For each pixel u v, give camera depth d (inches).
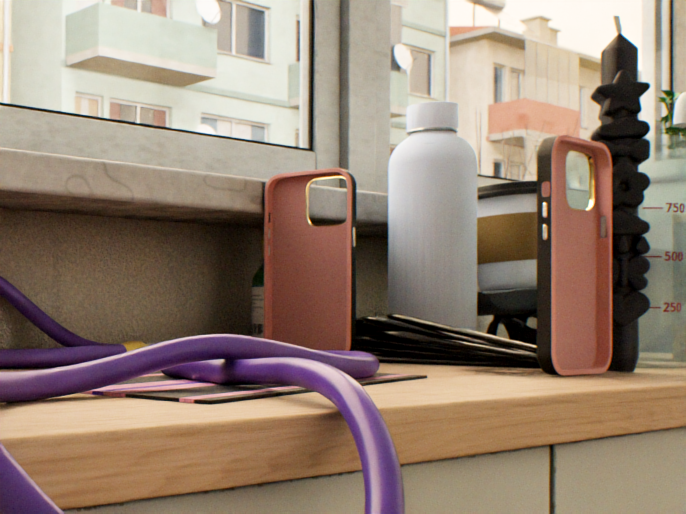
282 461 14.39
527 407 18.18
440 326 28.53
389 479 13.15
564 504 19.66
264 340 19.51
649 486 21.73
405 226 32.36
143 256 33.84
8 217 30.70
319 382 15.71
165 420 13.65
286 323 31.14
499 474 18.34
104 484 12.50
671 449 22.35
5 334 30.60
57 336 29.88
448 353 28.74
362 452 13.82
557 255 24.29
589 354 25.20
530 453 18.96
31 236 31.19
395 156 32.92
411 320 29.27
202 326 35.40
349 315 29.21
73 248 32.13
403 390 19.23
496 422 17.60
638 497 21.43
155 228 34.16
